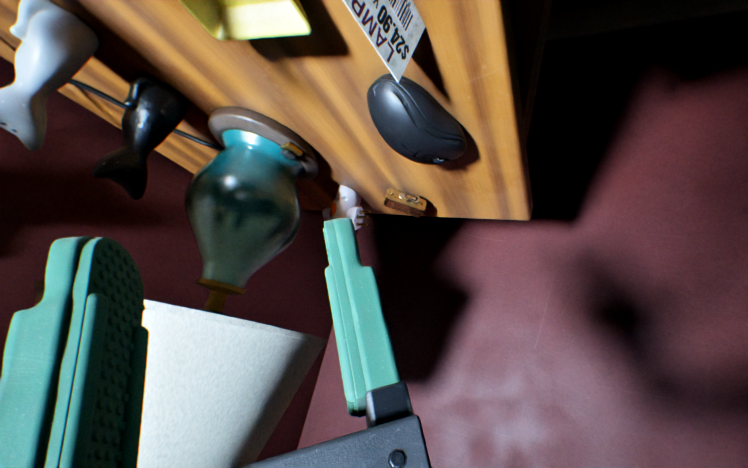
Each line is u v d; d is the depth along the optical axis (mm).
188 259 596
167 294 574
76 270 107
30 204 433
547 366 767
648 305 741
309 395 907
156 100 361
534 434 740
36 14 295
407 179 445
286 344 337
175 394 288
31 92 300
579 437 716
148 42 322
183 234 585
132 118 362
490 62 265
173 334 282
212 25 268
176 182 569
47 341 96
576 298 786
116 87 396
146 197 535
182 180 576
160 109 364
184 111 384
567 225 836
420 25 246
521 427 751
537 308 806
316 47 285
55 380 93
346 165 444
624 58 905
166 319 279
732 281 711
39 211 440
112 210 501
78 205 470
